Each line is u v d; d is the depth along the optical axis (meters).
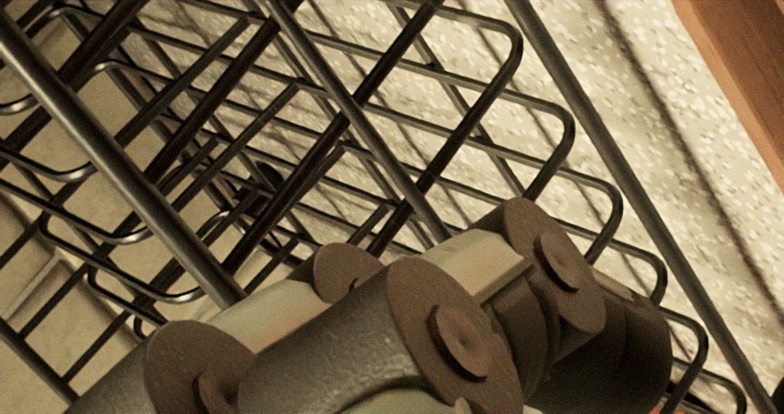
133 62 0.788
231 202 0.835
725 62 0.397
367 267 0.176
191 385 0.145
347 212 0.752
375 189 0.704
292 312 0.162
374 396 0.130
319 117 0.681
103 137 0.366
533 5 0.490
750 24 0.395
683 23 0.395
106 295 0.661
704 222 0.527
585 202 0.575
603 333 0.165
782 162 0.415
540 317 0.151
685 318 0.529
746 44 0.397
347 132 0.609
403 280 0.135
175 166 0.811
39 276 0.782
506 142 0.579
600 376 0.166
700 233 0.535
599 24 0.474
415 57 0.574
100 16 0.681
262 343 0.156
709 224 0.526
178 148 0.380
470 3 0.516
